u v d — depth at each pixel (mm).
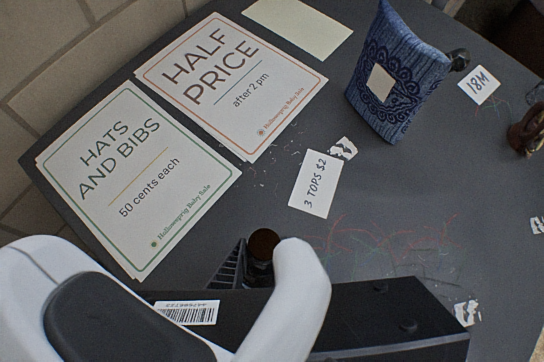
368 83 467
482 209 484
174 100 538
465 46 631
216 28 608
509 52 1468
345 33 619
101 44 545
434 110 556
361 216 473
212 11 632
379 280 131
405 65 387
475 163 516
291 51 593
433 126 542
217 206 471
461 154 522
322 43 605
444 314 101
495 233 468
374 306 112
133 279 424
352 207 478
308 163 502
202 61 573
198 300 122
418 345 89
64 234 795
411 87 394
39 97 501
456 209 482
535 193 499
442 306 106
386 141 525
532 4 1244
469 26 1732
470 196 492
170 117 524
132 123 518
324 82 564
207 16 625
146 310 53
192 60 574
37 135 547
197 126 522
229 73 564
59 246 51
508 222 476
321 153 509
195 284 426
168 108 534
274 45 598
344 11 648
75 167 483
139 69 564
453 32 646
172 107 535
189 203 468
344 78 573
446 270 444
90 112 525
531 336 404
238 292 128
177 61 572
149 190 474
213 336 100
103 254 435
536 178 511
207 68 567
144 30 609
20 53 423
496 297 428
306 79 565
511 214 482
